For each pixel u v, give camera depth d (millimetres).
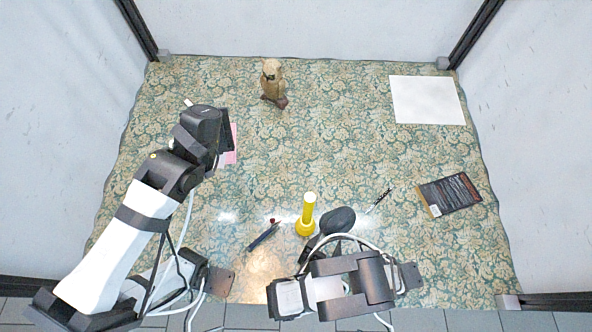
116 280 414
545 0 760
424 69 1165
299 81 1126
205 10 998
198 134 464
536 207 761
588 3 644
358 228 872
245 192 917
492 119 957
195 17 1026
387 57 1171
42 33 678
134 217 414
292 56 1184
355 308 434
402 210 899
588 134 634
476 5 962
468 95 1090
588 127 635
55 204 727
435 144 1008
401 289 612
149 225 425
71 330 367
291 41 1117
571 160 676
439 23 1021
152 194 428
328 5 974
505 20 896
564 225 688
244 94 1093
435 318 1551
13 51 608
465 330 1528
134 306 478
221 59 1172
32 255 660
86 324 366
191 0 968
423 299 787
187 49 1161
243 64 1161
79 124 794
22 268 643
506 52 898
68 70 761
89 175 854
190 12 1009
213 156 521
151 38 1088
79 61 793
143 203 424
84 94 824
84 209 830
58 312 393
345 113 1061
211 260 824
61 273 752
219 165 955
